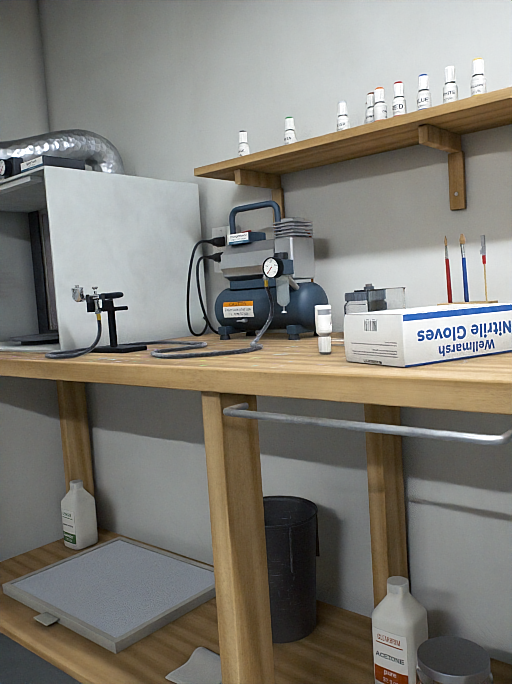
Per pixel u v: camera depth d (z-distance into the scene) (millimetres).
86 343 1411
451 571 1338
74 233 1386
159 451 1939
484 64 1184
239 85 1579
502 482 1246
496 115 1091
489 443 591
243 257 1390
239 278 1428
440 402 671
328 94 1413
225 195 1649
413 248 1317
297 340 1286
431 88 1256
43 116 2129
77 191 1392
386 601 1177
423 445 1350
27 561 1897
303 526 1353
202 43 1645
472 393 647
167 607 1513
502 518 1253
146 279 1539
